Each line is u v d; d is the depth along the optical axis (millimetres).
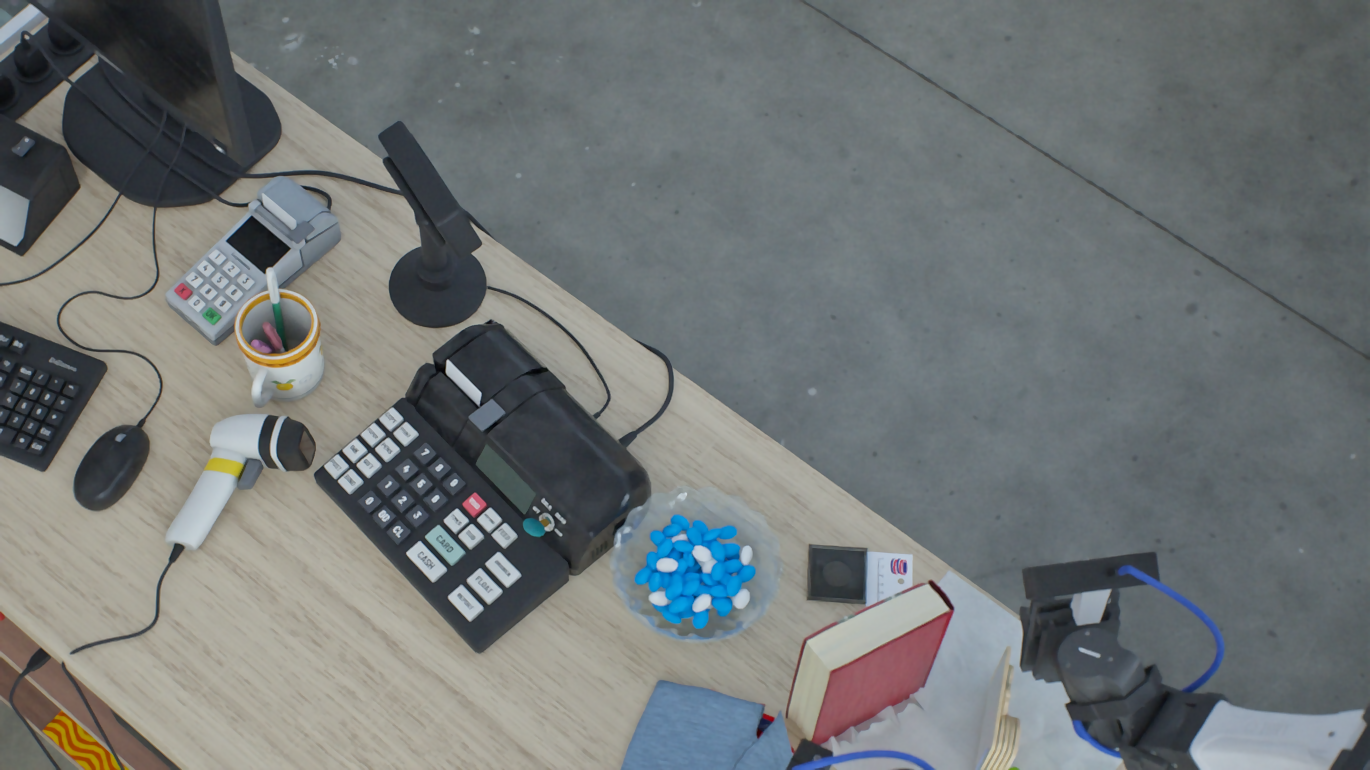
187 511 2213
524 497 2189
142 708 2143
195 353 2346
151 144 2439
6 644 2640
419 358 2343
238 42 3759
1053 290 3511
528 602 2165
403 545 2203
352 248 2413
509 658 2170
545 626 2188
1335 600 3240
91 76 2510
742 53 3750
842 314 3487
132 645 2176
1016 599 3240
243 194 2449
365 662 2168
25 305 2375
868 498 3323
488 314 2371
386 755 2120
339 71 3728
